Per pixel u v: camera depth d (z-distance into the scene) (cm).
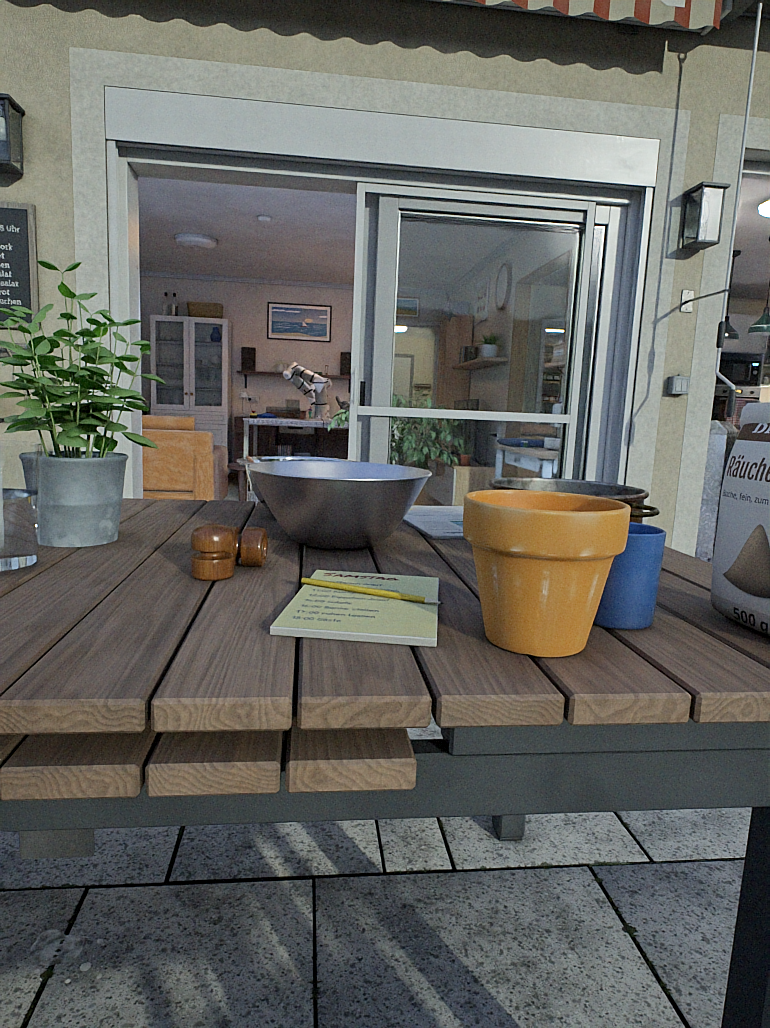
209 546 72.7
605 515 50.3
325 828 145.7
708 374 308.0
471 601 69.8
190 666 49.5
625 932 119.5
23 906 119.8
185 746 47.1
